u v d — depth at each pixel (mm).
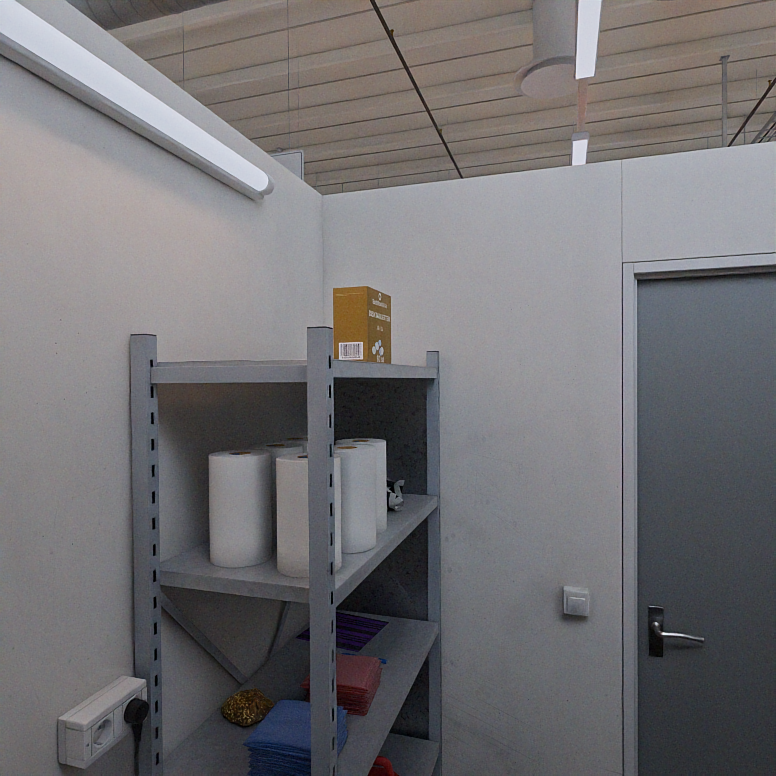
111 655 1011
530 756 1720
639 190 1599
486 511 1749
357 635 1654
